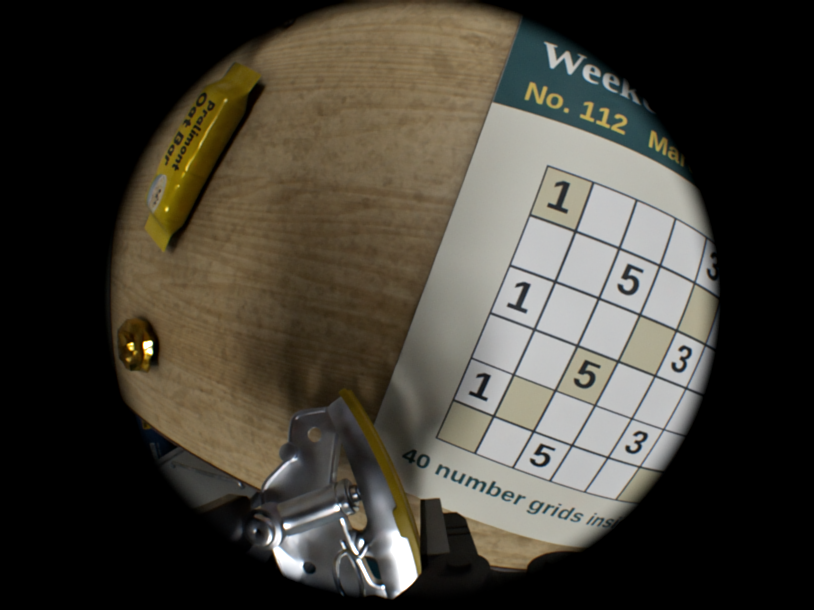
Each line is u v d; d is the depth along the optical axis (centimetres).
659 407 11.0
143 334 16.3
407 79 12.1
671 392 10.8
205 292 15.9
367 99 12.6
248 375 15.8
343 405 9.8
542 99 10.6
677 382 10.7
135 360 15.7
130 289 17.6
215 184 14.9
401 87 12.2
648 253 10.5
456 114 11.9
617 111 10.0
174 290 16.5
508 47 11.0
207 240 15.4
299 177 13.8
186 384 17.2
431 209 12.6
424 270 13.0
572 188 10.8
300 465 9.3
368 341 14.0
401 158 12.6
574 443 12.0
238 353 15.8
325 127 13.2
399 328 13.6
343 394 9.9
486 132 11.3
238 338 15.7
